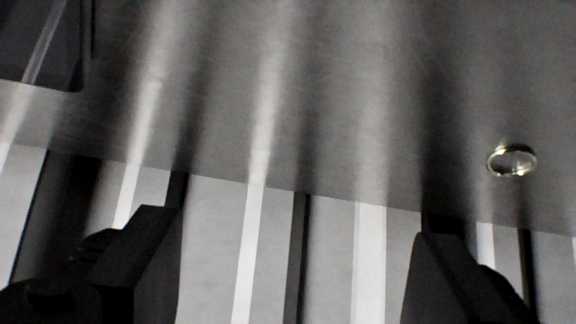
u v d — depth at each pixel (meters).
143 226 0.098
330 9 0.296
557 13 0.281
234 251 0.446
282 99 0.357
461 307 0.080
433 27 0.299
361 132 0.376
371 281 0.439
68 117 0.389
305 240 0.460
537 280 0.476
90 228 0.436
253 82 0.346
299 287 0.441
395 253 0.444
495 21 0.291
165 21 0.312
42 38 0.302
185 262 0.436
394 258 0.442
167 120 0.383
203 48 0.327
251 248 0.445
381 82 0.337
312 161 0.407
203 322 0.417
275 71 0.337
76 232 0.432
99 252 0.097
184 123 0.384
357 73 0.332
